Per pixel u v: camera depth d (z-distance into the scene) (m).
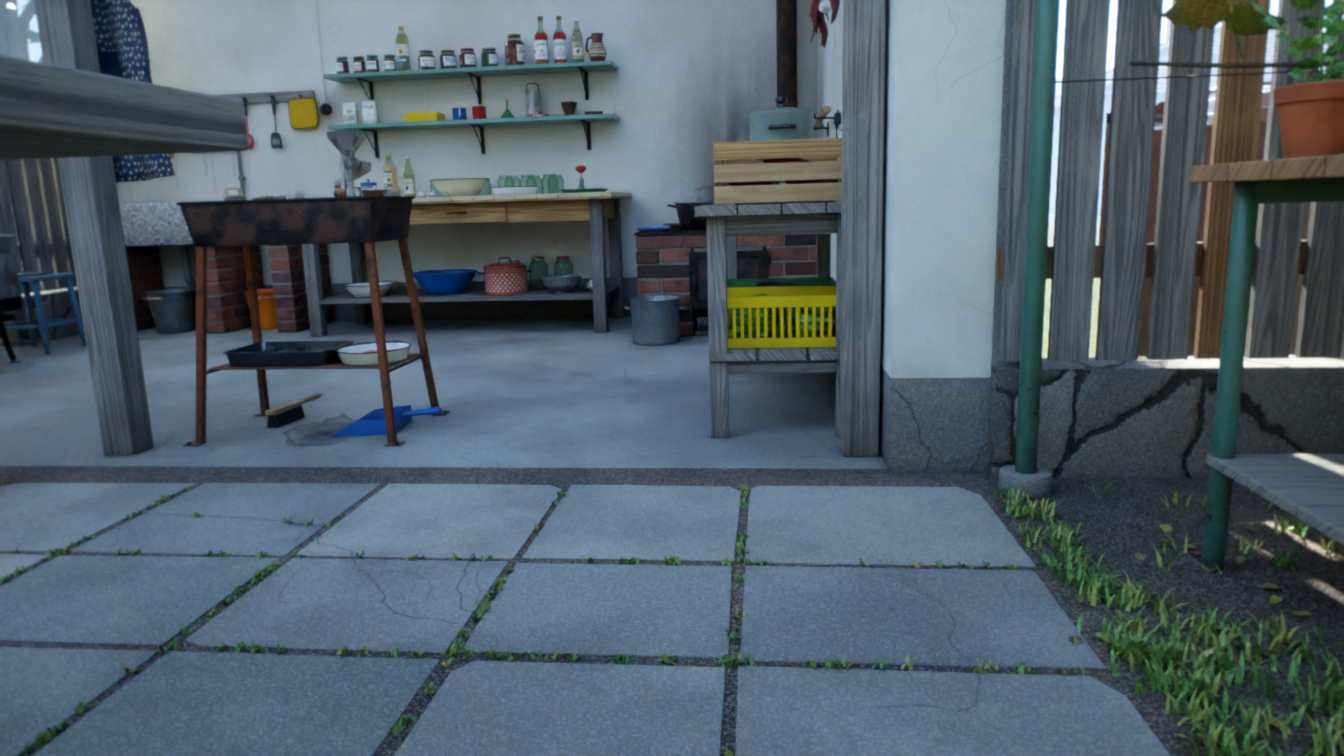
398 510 2.140
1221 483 1.640
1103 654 1.386
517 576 1.737
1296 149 1.472
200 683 1.377
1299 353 2.132
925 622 1.500
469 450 2.664
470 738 1.213
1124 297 2.149
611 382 3.615
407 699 1.314
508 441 2.753
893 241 2.229
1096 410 2.205
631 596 1.633
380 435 2.874
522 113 5.543
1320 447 2.164
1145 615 1.508
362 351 3.003
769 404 3.143
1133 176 2.095
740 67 5.351
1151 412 2.192
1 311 4.254
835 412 2.714
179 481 2.440
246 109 5.689
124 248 2.691
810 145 2.504
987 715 1.229
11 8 10.289
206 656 1.461
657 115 5.457
